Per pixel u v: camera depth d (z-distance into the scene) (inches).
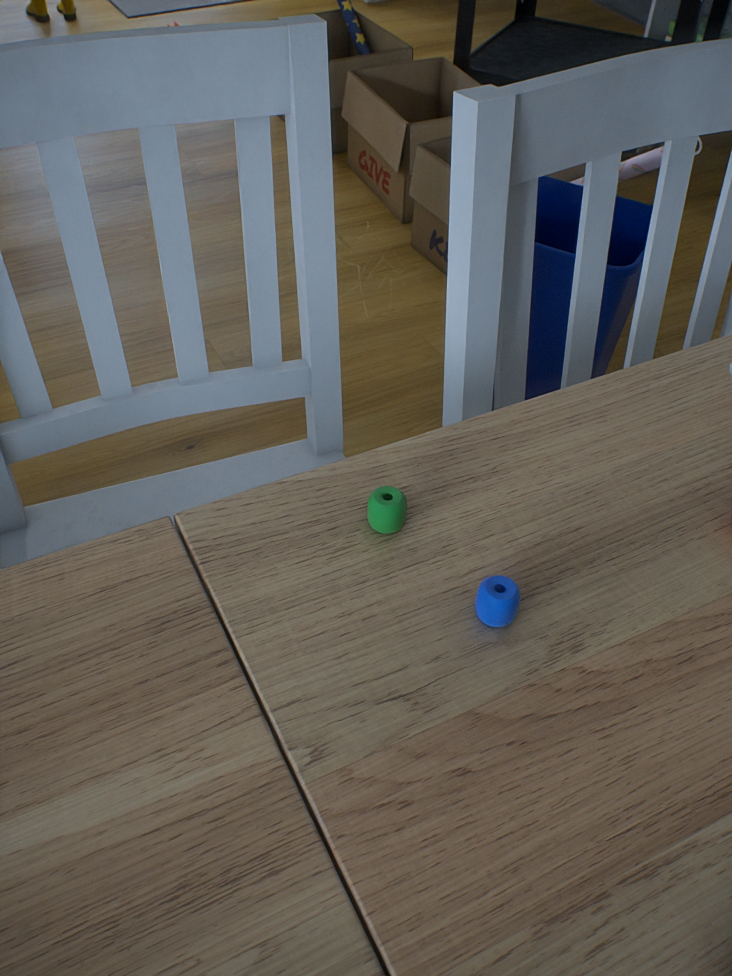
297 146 32.89
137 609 21.10
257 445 68.93
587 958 15.89
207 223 93.06
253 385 38.87
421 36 134.45
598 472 24.81
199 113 31.72
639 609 21.45
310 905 16.42
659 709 19.51
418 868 16.95
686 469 24.97
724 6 107.31
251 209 34.71
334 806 17.78
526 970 15.72
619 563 22.46
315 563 22.24
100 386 36.70
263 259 36.11
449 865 17.00
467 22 100.88
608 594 21.75
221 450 68.44
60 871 16.75
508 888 16.72
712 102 31.31
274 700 19.45
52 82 29.44
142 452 68.08
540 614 21.27
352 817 17.62
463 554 22.56
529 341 63.32
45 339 78.03
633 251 63.93
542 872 16.95
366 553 22.51
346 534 22.95
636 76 29.11
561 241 66.38
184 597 21.39
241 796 17.88
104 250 88.78
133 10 138.98
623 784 18.25
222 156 104.22
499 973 15.68
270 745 18.69
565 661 20.34
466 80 95.77
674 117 31.10
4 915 16.18
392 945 15.97
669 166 32.36
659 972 15.75
